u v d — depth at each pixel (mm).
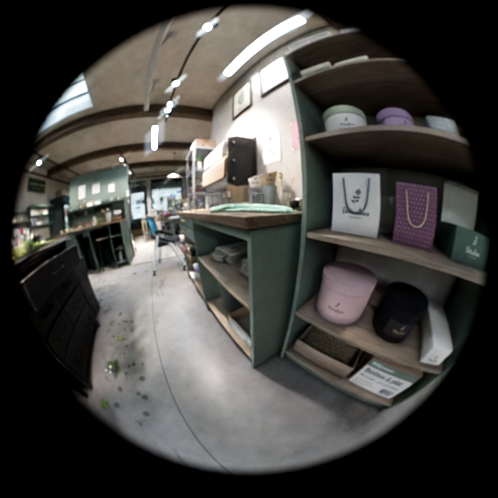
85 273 668
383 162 343
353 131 230
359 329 355
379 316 322
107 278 1373
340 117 271
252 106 1029
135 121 1372
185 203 3630
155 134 1908
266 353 617
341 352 462
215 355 683
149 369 439
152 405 194
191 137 2850
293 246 517
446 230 116
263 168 1133
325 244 576
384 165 367
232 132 1407
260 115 988
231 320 788
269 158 1046
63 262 272
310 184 417
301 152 385
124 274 1600
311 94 334
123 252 1999
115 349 450
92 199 1515
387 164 344
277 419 238
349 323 399
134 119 1297
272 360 650
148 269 1873
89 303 595
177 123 2026
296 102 321
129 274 1627
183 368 536
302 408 282
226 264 866
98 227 1438
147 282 1497
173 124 2018
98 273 1438
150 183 5164
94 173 1386
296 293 515
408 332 182
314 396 341
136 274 1662
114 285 1256
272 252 450
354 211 387
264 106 913
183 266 2070
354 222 394
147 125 1693
